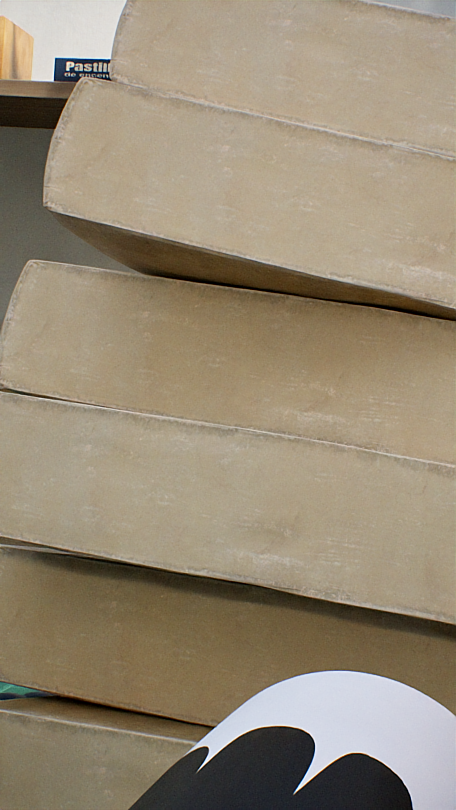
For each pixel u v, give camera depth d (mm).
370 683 319
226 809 269
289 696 314
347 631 404
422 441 396
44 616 438
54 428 413
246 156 404
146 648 425
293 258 398
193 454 398
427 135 403
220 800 272
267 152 403
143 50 419
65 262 3224
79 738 409
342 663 403
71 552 407
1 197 3241
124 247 417
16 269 3239
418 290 393
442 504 376
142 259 423
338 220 398
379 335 405
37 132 3228
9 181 3238
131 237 407
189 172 404
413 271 394
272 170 402
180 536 397
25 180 3233
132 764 405
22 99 2822
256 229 400
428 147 402
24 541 412
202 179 404
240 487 393
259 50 415
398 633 398
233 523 392
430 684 394
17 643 440
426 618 374
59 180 408
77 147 409
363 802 281
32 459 414
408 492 379
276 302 417
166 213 403
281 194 401
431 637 395
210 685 417
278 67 413
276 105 411
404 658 397
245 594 415
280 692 318
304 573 385
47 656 436
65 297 439
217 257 403
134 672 426
